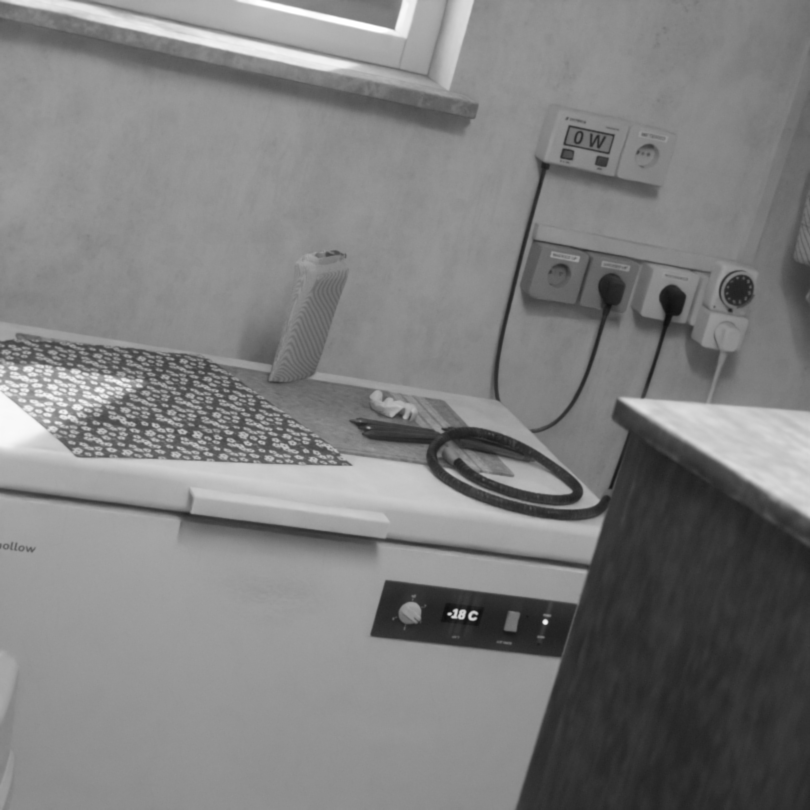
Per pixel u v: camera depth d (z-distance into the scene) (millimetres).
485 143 3554
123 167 3385
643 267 3710
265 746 3006
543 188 3612
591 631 1806
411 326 3623
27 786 2916
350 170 3499
